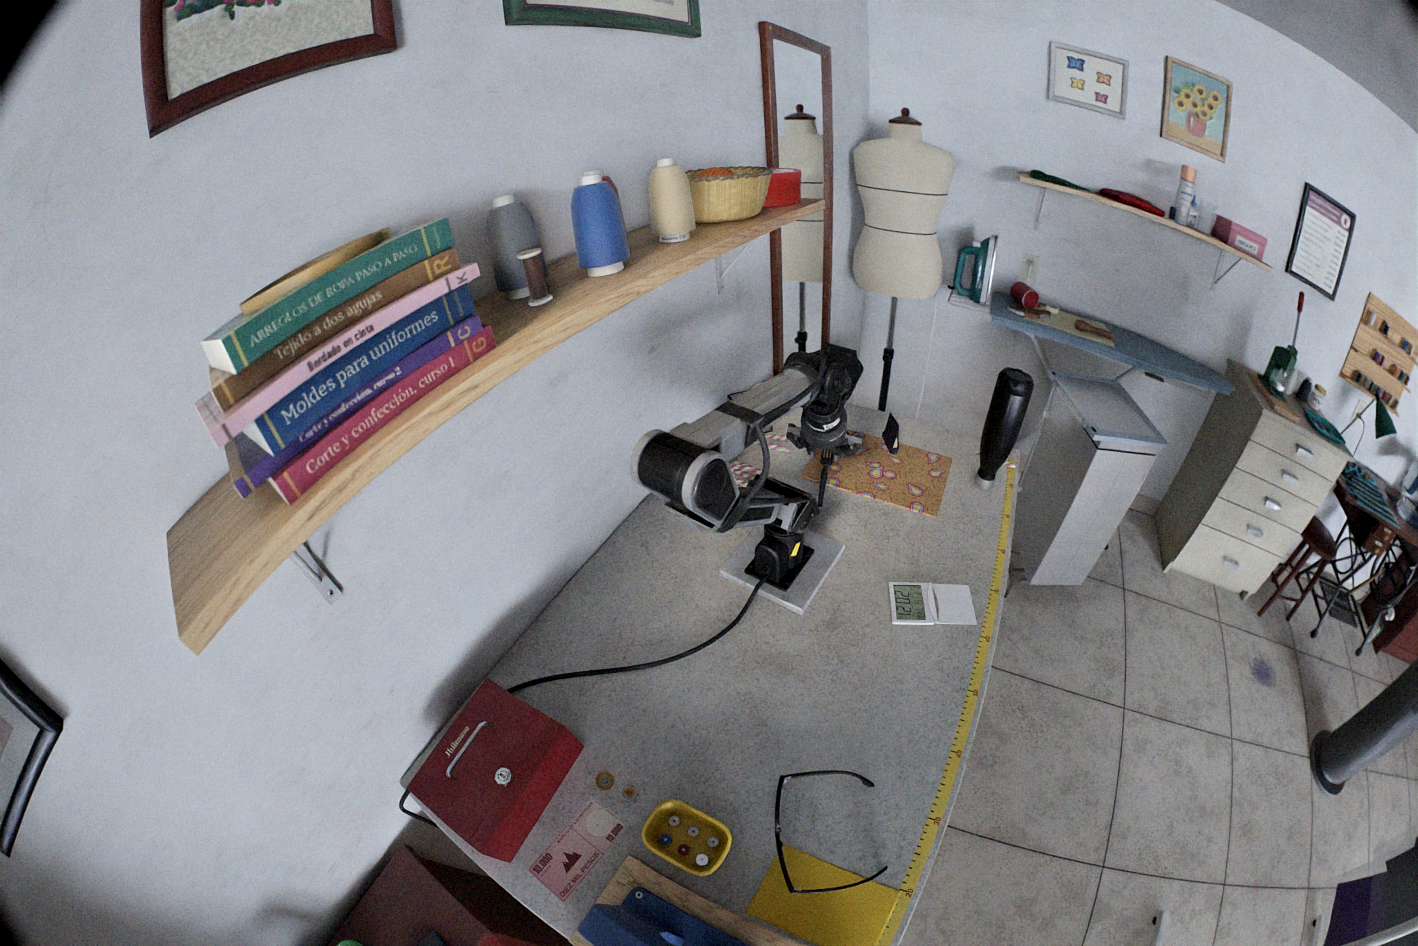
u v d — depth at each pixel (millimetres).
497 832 448
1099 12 746
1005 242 1565
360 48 224
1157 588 1560
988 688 1394
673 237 589
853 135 1392
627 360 800
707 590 797
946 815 500
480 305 479
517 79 407
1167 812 932
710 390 1086
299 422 232
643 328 810
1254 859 666
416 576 537
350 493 267
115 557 181
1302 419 939
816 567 798
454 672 628
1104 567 1682
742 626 742
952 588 757
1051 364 1772
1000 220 1518
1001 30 1000
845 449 860
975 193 1499
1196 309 1245
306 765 401
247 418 192
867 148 1316
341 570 435
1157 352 1314
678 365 942
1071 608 1567
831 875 464
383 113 298
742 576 795
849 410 1161
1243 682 1151
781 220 707
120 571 187
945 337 1968
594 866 482
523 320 416
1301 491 1004
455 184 414
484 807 467
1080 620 1522
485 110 396
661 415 944
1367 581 974
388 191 349
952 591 753
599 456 813
